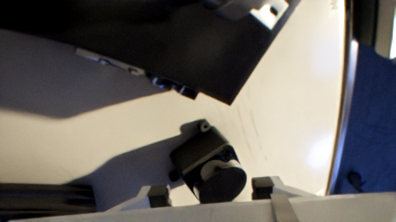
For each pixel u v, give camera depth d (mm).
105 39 81
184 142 173
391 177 2685
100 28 77
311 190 299
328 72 169
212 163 158
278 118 189
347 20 161
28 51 93
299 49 146
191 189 174
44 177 148
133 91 132
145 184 188
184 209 91
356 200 82
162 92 139
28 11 62
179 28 88
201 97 151
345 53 189
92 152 150
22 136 123
